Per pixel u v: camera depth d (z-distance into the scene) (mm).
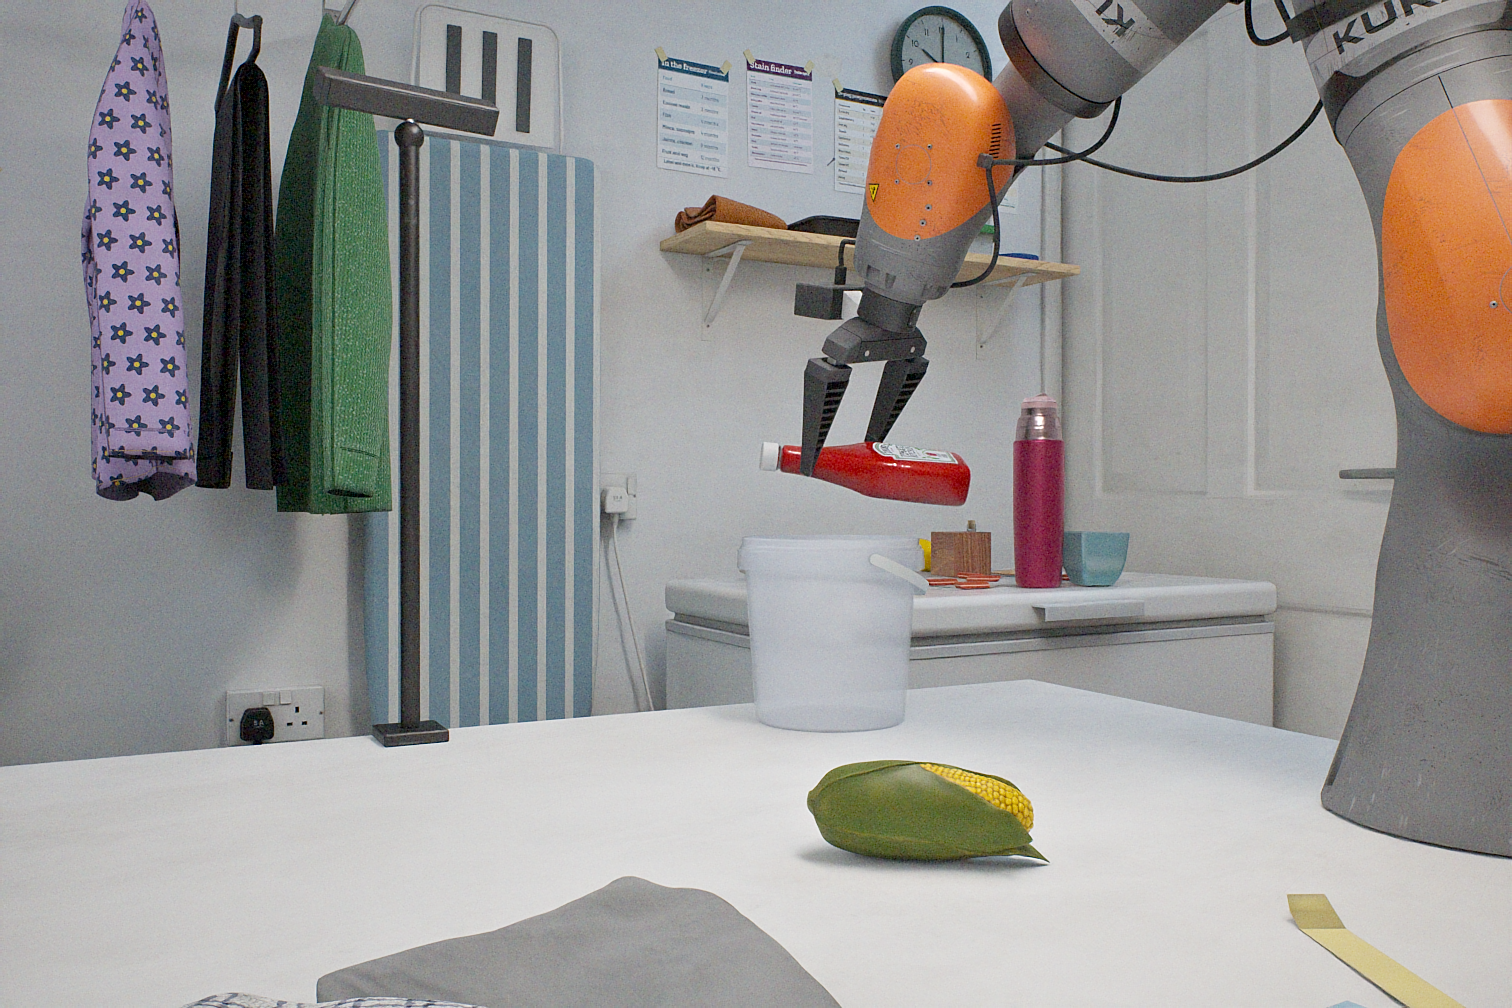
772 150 2430
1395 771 849
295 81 2006
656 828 860
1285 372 2252
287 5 1999
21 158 1824
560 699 2146
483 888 728
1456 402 838
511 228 2088
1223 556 2377
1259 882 740
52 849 808
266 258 1577
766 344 2430
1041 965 608
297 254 1840
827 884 736
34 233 1833
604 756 1100
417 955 539
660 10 2314
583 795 956
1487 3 844
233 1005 478
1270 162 2280
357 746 1144
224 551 1961
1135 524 2586
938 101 1065
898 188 1102
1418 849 810
